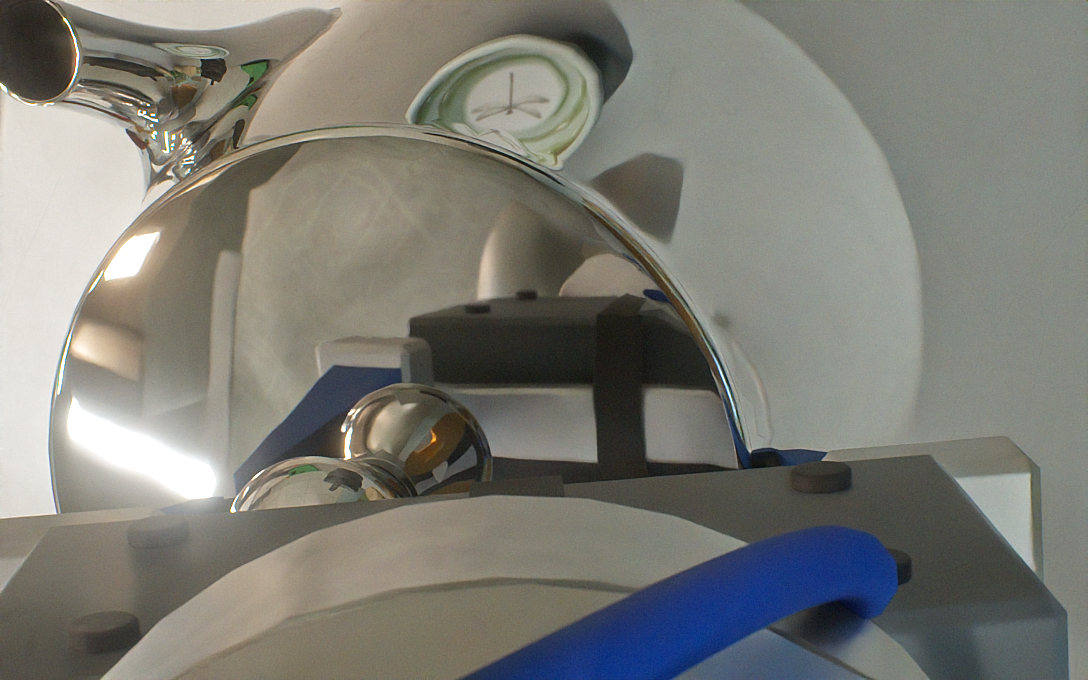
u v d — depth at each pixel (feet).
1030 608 0.538
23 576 0.628
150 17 1.305
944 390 1.244
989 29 1.183
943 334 1.235
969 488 0.711
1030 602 0.539
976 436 1.247
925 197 1.217
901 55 1.199
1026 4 1.175
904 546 0.590
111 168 1.338
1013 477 0.711
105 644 0.552
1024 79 1.186
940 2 1.186
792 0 1.206
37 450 1.406
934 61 1.195
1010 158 1.199
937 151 1.208
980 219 1.212
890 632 0.535
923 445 0.739
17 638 0.570
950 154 1.207
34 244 1.366
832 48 1.207
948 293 1.228
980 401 1.240
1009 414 1.238
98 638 0.551
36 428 1.402
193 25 1.299
